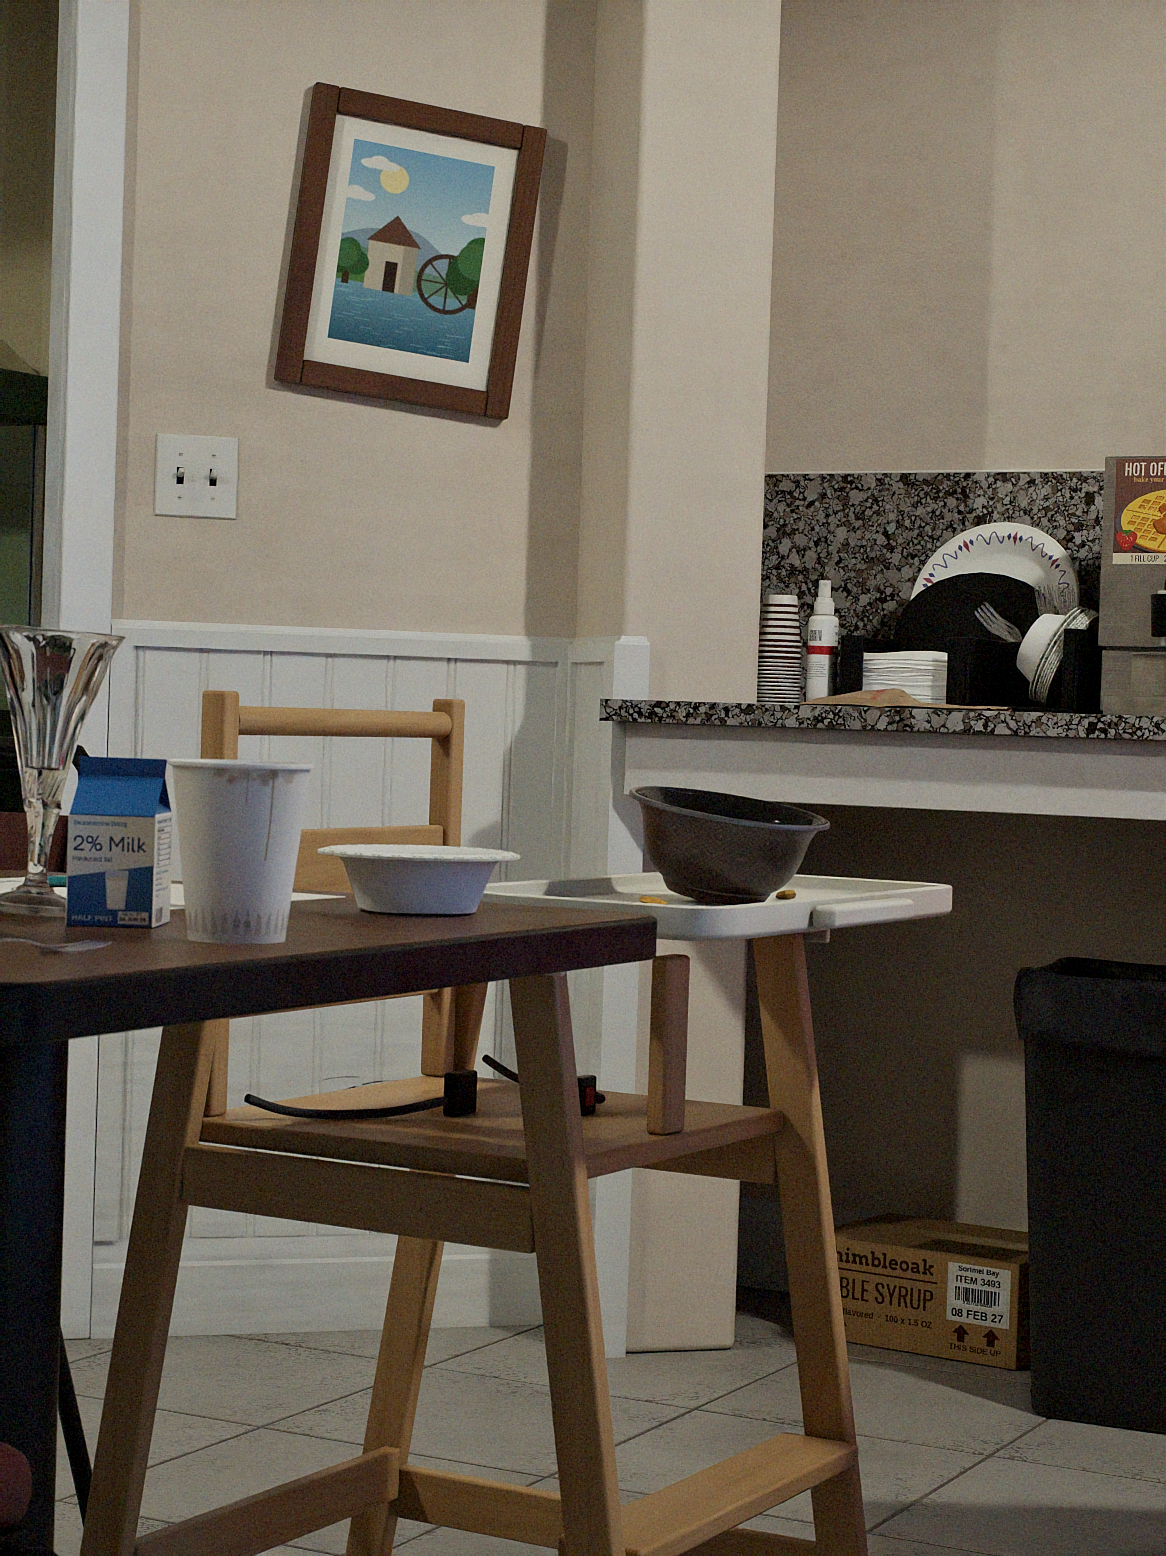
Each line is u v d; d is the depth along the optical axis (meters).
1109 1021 3.650
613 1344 4.000
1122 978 3.910
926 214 4.395
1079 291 4.283
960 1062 4.377
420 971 1.818
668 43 3.977
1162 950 4.230
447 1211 2.282
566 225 4.169
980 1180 4.363
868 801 3.785
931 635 4.169
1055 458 4.302
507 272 4.120
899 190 4.415
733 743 3.875
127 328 3.989
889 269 4.423
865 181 4.441
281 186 4.045
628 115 4.018
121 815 1.847
